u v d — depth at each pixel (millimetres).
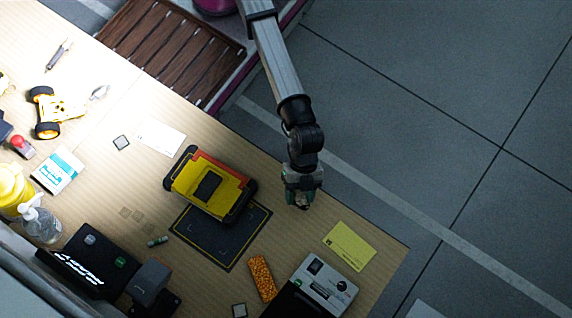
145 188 1843
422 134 2860
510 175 2803
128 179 1851
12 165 1692
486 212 2744
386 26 3043
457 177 2795
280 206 1833
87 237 1749
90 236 1750
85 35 2007
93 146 1883
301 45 2999
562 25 3065
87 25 3012
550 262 2677
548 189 2785
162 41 2685
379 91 2927
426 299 2615
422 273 2650
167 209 1823
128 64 1976
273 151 2818
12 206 1695
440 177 2793
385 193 2763
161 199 1833
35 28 2011
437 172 2801
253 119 2867
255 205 1830
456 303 2612
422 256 2674
